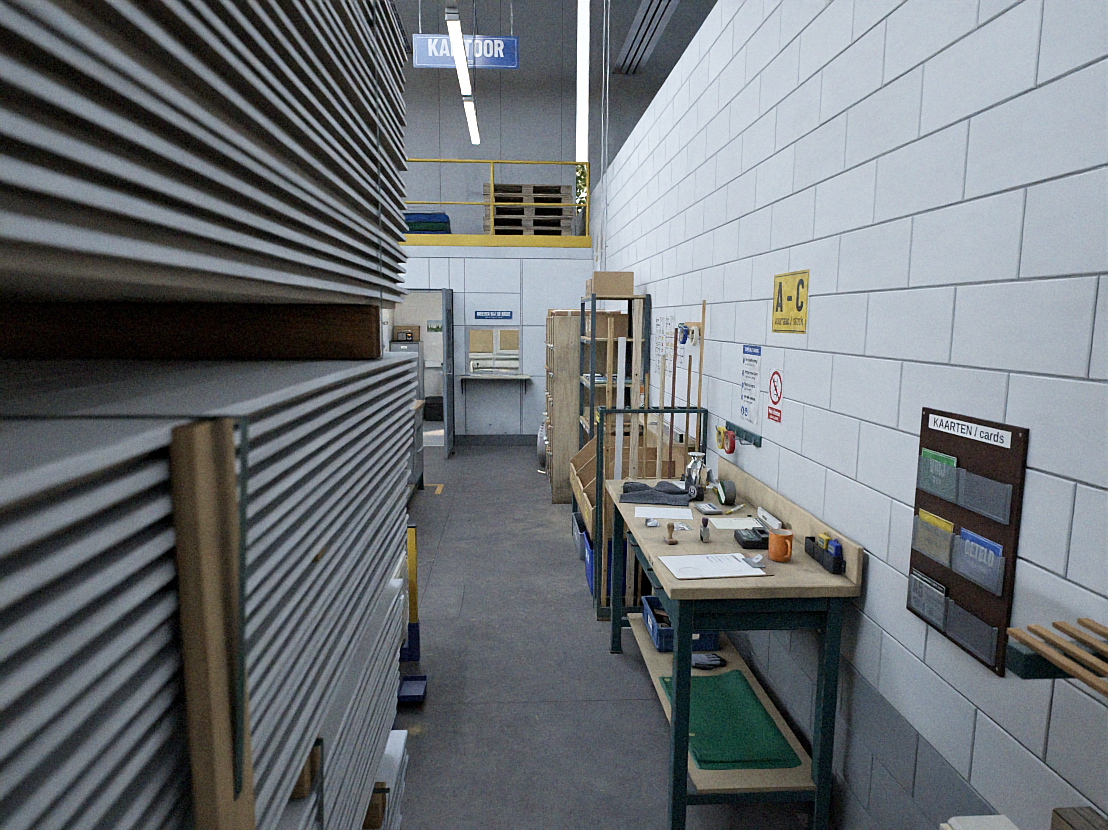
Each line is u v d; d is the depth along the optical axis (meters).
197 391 0.702
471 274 9.463
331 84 0.919
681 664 2.269
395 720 3.085
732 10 3.572
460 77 5.331
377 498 1.394
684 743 2.308
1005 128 1.605
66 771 0.385
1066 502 1.431
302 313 1.242
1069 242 1.422
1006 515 1.577
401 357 1.497
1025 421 1.545
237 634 0.562
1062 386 1.441
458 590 4.569
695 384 4.300
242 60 0.633
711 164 3.951
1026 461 1.542
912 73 1.976
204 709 0.513
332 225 1.012
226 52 0.564
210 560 0.511
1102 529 1.343
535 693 3.316
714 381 3.901
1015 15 1.571
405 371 1.713
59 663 0.373
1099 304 1.349
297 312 1.242
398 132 1.548
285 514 0.787
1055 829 1.170
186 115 0.506
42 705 0.359
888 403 2.107
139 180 0.445
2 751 0.330
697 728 2.676
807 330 2.682
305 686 0.913
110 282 0.485
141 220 0.451
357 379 1.149
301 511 0.825
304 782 0.958
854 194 2.313
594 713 3.151
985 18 1.671
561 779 2.696
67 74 0.391
